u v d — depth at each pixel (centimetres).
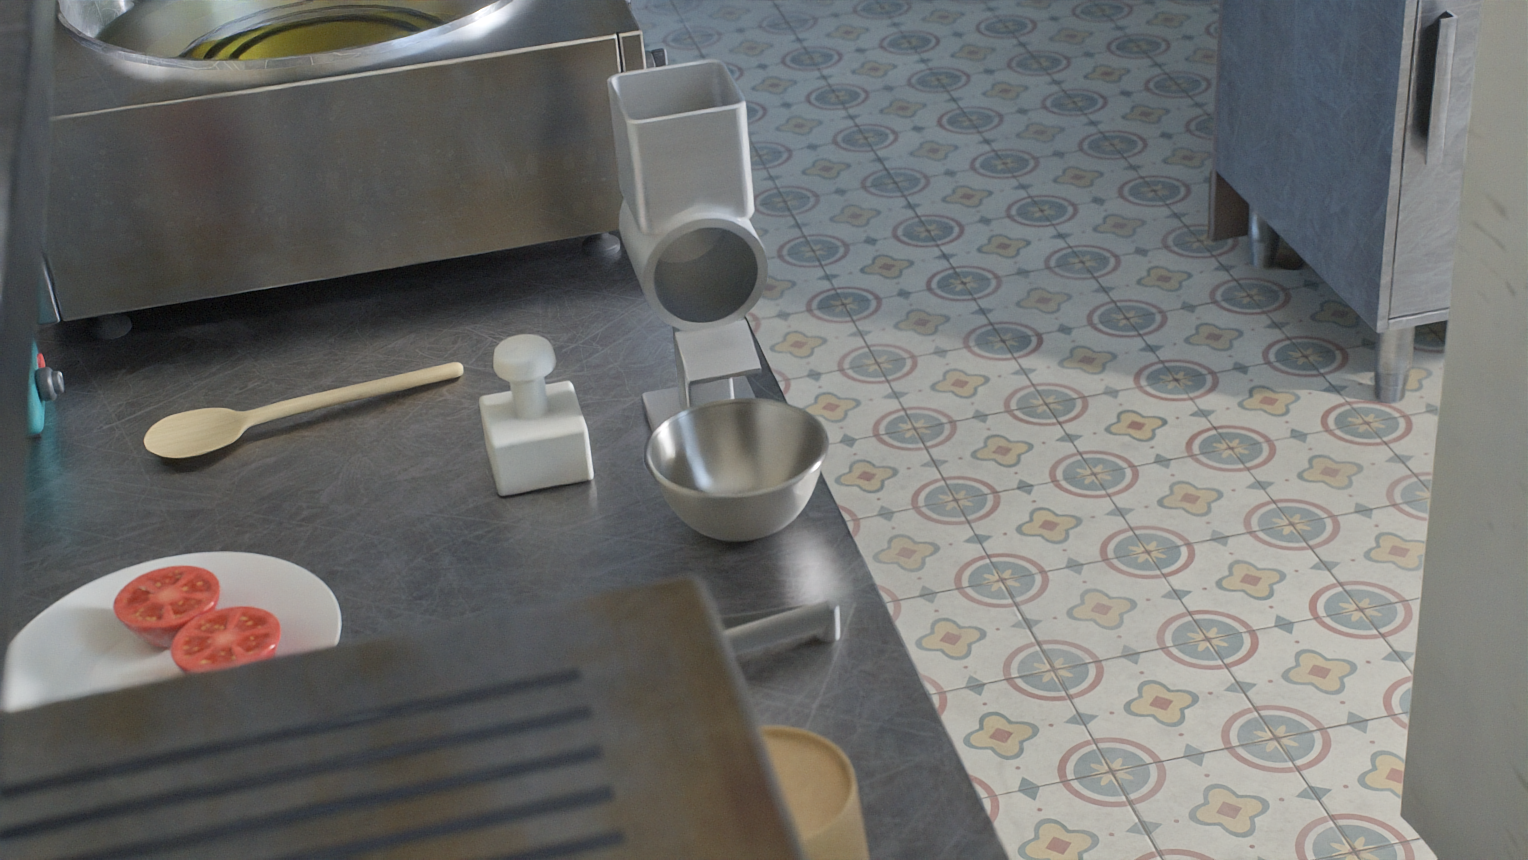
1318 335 348.7
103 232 178.9
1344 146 317.8
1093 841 258.0
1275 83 336.7
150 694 89.5
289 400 171.9
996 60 447.1
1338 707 274.7
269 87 176.1
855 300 369.1
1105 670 283.6
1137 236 380.4
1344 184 320.0
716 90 157.2
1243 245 374.9
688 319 156.0
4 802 84.7
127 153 176.2
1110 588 297.9
